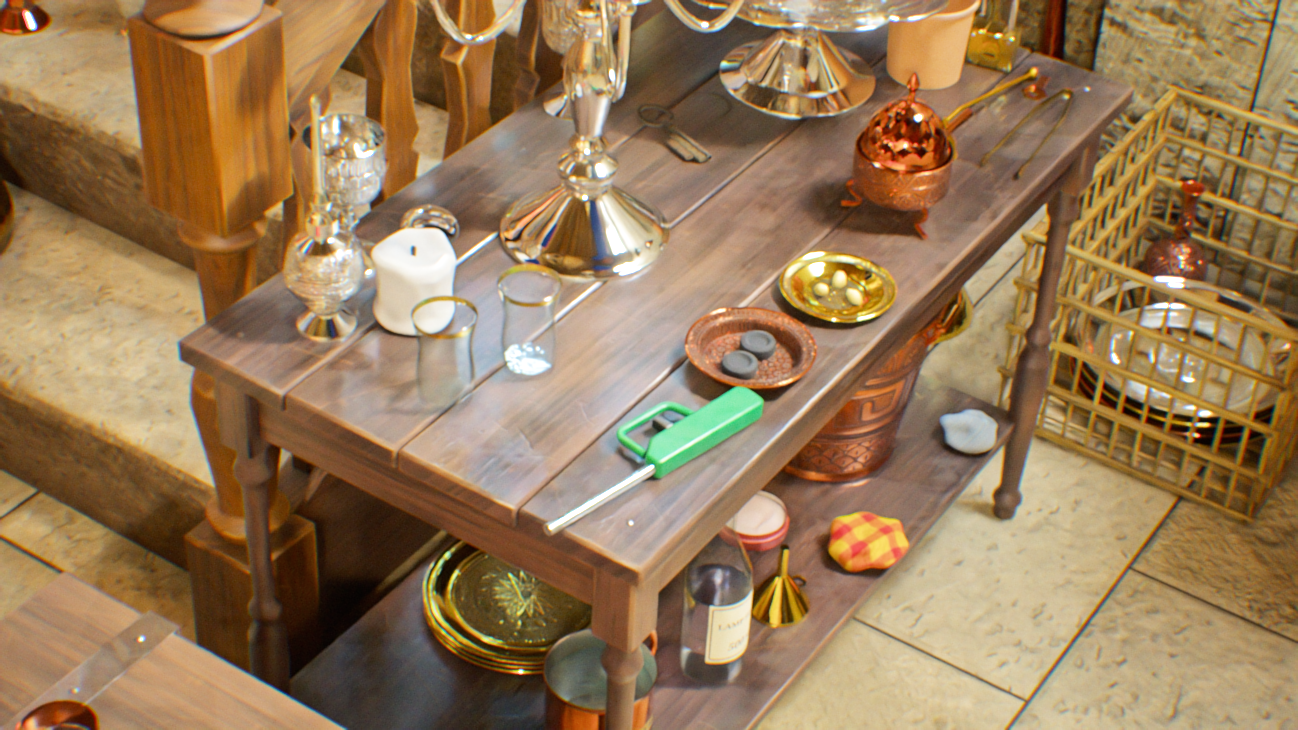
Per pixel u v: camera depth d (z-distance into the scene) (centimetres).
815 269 207.3
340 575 251.2
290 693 223.8
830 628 235.5
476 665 228.4
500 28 194.9
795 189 219.2
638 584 175.2
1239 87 304.2
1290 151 304.7
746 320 198.7
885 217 216.0
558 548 178.6
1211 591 266.9
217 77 193.5
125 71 288.0
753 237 212.0
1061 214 246.2
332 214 189.7
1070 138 229.7
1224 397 286.6
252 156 202.1
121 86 285.0
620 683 188.1
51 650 188.5
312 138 185.2
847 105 231.5
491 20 234.5
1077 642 259.1
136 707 183.8
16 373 262.8
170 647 189.5
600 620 183.6
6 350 266.0
